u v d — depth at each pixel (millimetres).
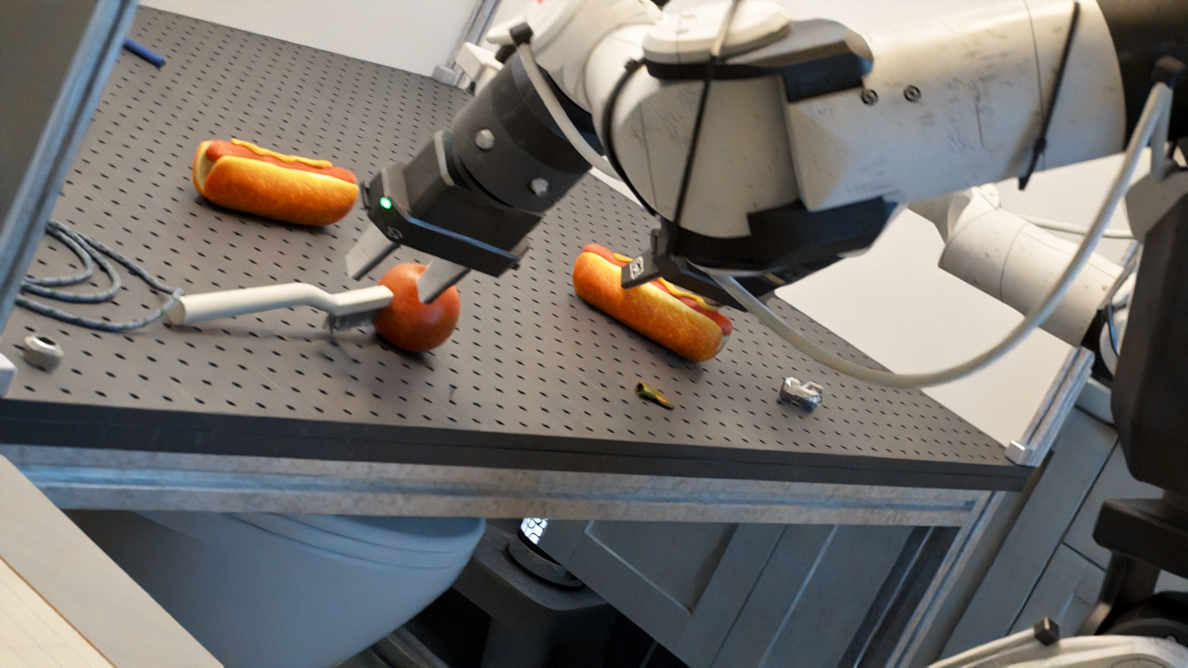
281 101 2167
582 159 1424
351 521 2115
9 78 1149
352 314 1576
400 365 1567
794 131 1105
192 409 1311
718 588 2688
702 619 2699
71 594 925
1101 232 1089
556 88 1402
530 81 1408
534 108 1402
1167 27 1101
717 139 1132
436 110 2470
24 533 957
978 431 2203
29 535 958
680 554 2733
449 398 1548
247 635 2141
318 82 2327
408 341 1591
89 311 1385
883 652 2196
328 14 2476
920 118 1098
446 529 2212
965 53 1103
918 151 1104
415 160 1480
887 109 1098
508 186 1434
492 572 3079
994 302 2213
